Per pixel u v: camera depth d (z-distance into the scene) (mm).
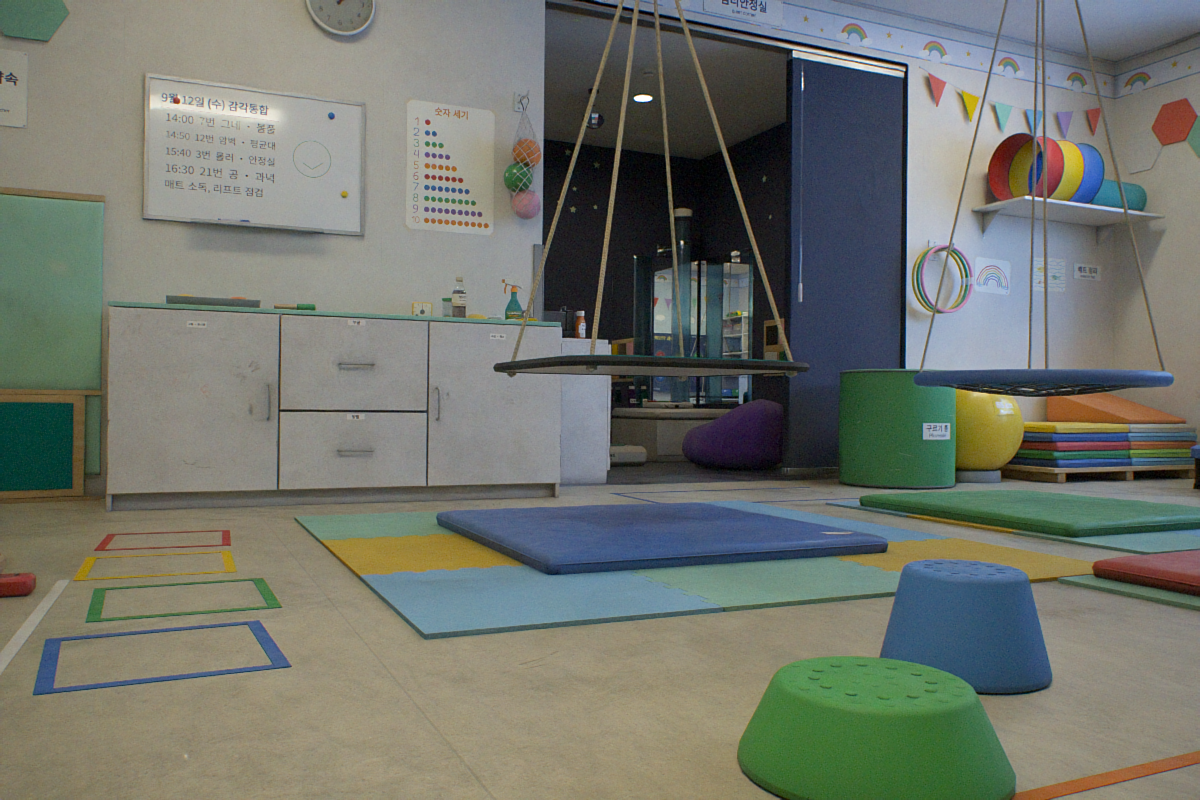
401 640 1634
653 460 6788
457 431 3952
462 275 4496
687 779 1041
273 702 1290
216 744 1130
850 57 5439
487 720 1227
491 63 4552
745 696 1341
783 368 2613
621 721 1229
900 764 949
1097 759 1111
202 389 3551
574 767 1072
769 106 6365
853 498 4246
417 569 2273
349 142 4269
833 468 5407
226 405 3585
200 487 3549
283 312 3688
